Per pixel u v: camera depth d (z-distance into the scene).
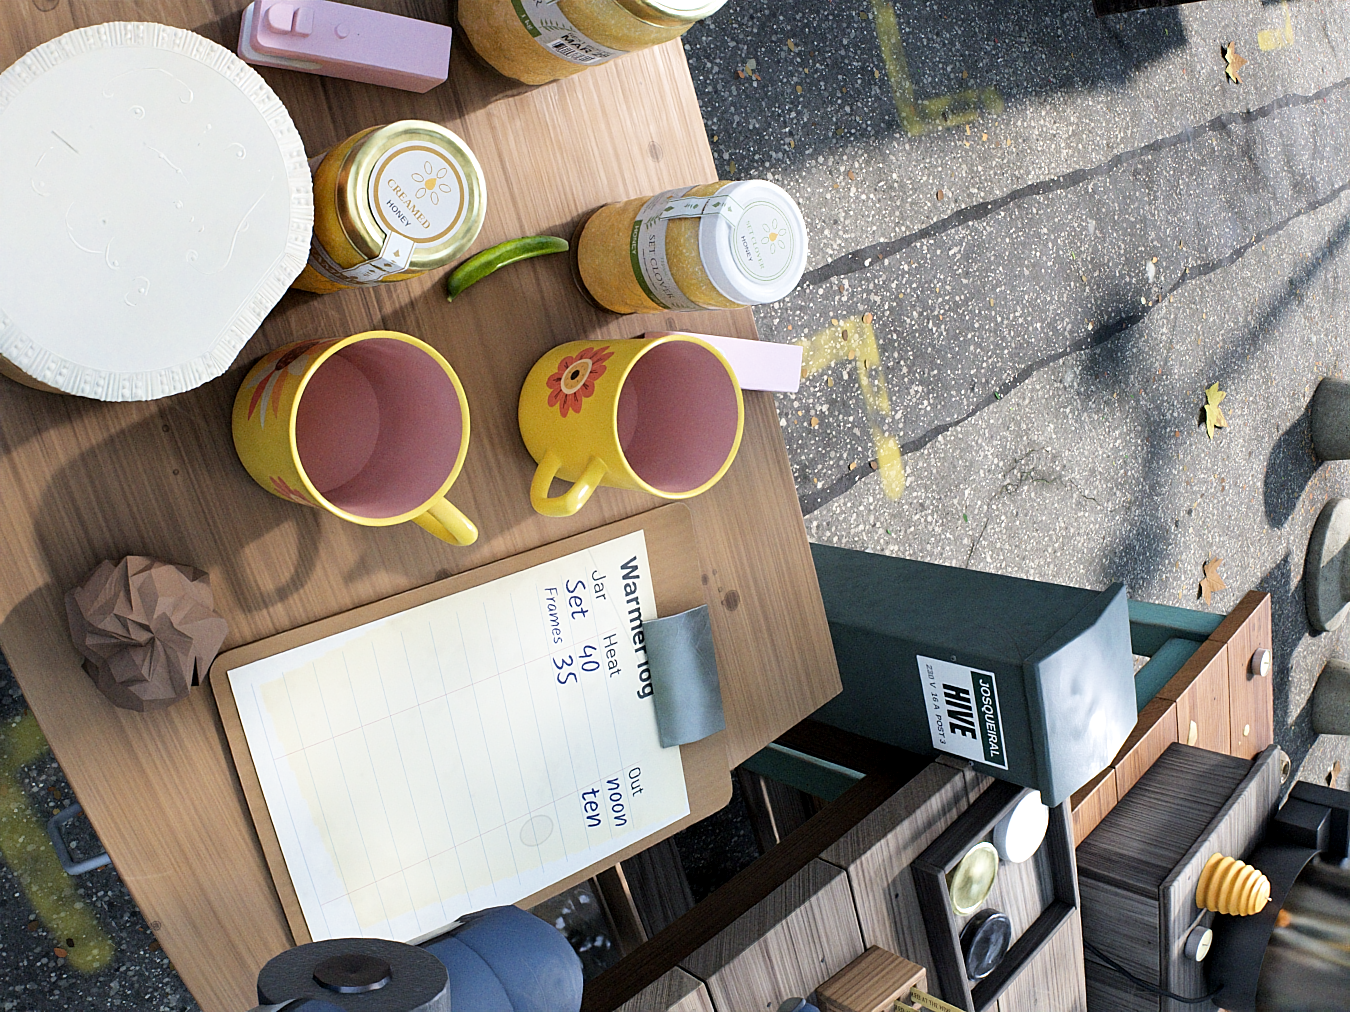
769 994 0.753
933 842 0.849
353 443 0.571
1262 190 3.072
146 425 0.514
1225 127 2.885
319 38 0.514
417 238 0.454
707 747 0.756
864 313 1.989
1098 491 2.553
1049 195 2.329
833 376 1.955
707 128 1.730
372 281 0.481
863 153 1.953
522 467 0.651
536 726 0.668
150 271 0.392
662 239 0.580
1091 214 2.442
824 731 1.078
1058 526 2.454
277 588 0.565
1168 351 2.724
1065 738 0.800
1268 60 3.087
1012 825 0.888
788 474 0.783
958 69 2.104
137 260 0.388
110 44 0.369
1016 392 2.303
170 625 0.482
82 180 0.370
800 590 0.802
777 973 0.756
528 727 0.664
